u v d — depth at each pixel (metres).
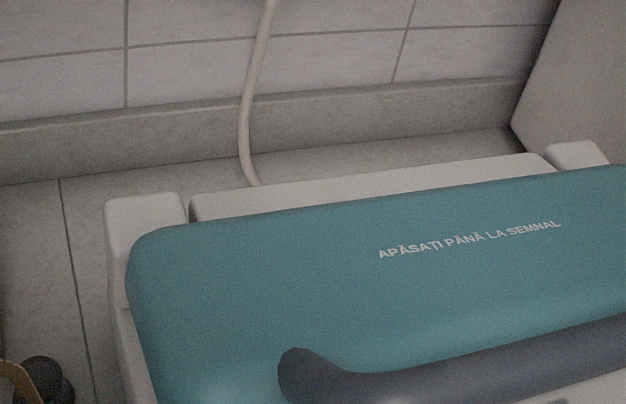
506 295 0.301
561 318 0.299
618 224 0.353
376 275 0.307
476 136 0.630
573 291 0.308
